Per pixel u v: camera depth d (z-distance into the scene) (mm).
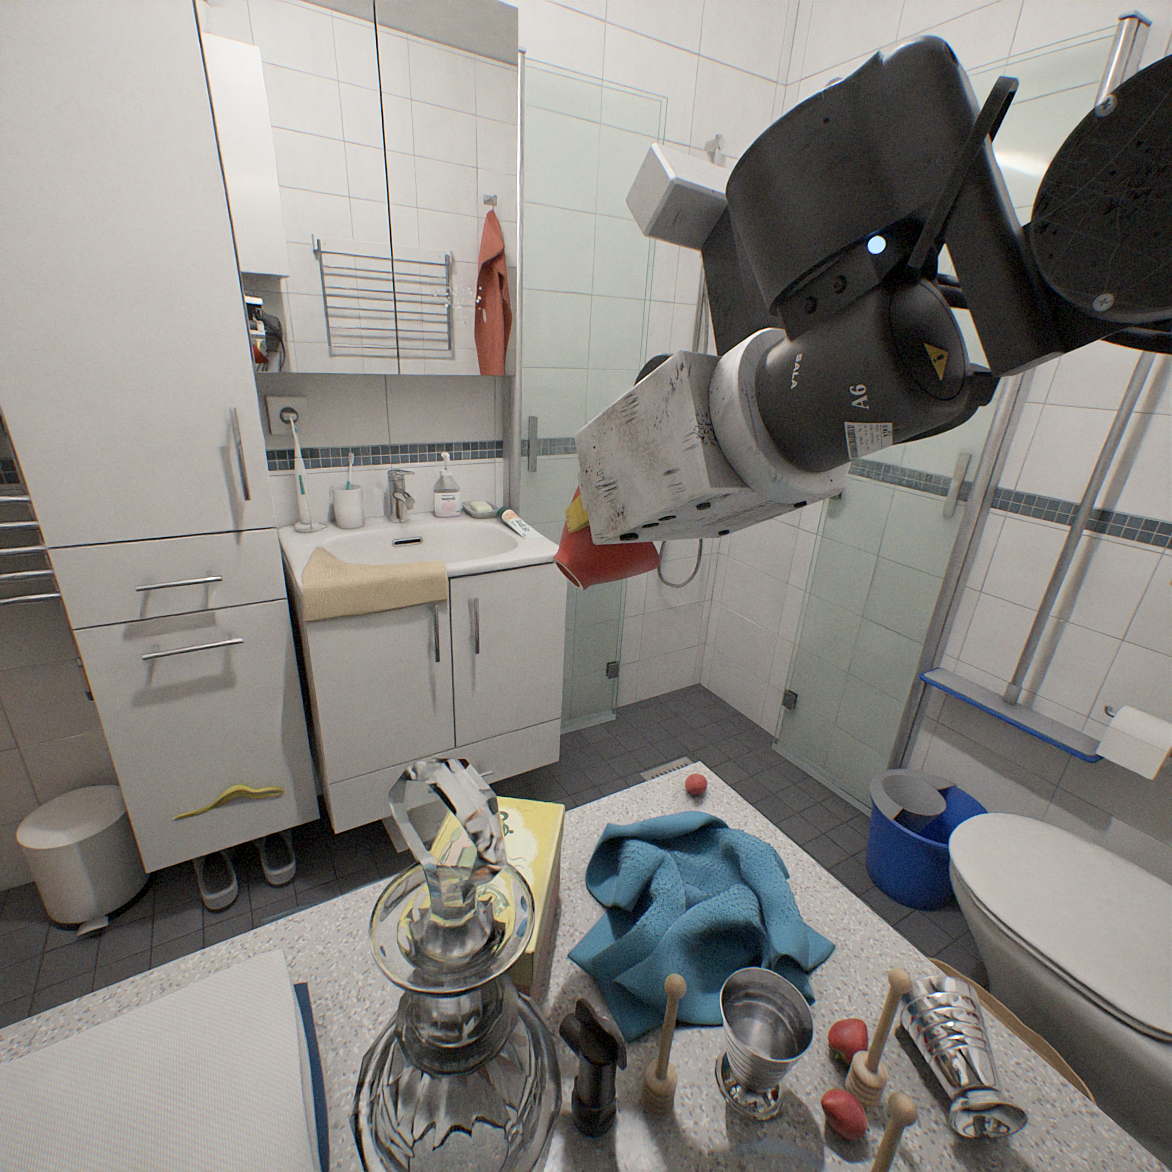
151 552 1141
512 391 1671
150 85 928
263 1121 330
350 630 1272
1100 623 1372
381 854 1691
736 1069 380
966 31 1419
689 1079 400
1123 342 200
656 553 389
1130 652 1335
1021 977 1069
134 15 896
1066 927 1042
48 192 915
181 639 1221
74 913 1431
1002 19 1359
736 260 258
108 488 1074
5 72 855
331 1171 350
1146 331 196
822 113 192
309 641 1237
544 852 453
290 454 1508
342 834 1750
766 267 216
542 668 1571
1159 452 1244
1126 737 1274
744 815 626
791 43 1787
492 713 1541
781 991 397
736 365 239
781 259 209
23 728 1436
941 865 1517
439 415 1658
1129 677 1344
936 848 1485
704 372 251
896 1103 296
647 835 551
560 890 530
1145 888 1130
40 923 1463
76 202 932
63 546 1085
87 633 1137
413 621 1338
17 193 900
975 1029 395
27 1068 349
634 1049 415
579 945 480
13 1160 312
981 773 1651
